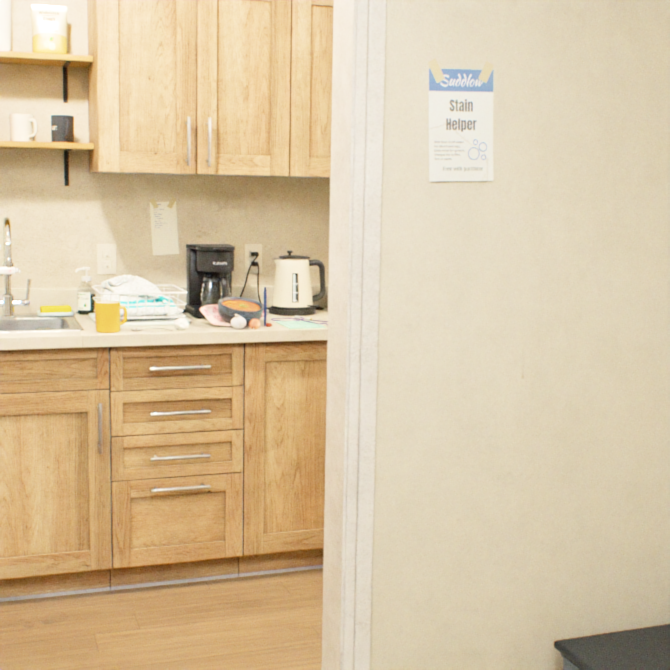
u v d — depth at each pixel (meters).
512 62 2.024
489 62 2.007
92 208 3.804
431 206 2.011
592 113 2.100
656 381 2.246
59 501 3.344
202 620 3.272
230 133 3.618
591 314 2.167
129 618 3.275
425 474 2.091
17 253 3.739
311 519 3.648
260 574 3.673
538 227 2.096
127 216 3.850
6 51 3.443
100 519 3.389
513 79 2.030
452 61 1.982
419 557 2.114
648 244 2.189
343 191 1.984
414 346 2.042
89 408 3.325
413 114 1.972
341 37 1.969
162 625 3.227
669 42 2.136
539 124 2.063
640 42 2.113
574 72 2.073
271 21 3.607
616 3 2.082
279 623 3.261
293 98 3.667
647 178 2.165
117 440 3.370
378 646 2.112
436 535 2.119
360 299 1.981
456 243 2.040
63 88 3.704
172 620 3.267
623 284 2.183
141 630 3.187
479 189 2.040
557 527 2.215
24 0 3.624
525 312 2.114
